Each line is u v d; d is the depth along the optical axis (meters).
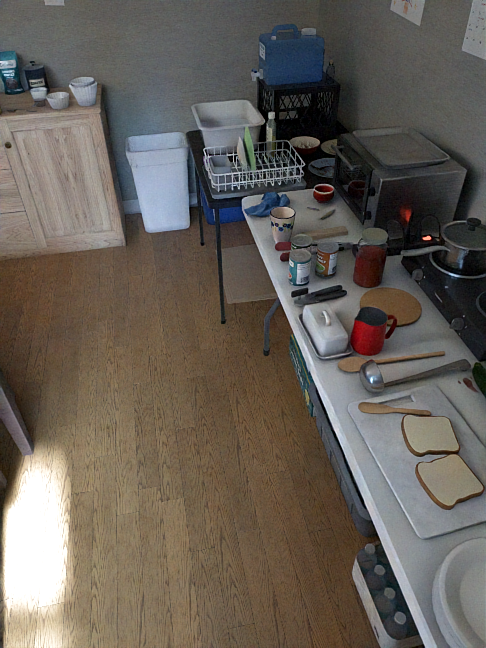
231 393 2.237
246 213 1.958
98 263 3.053
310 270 1.661
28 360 2.429
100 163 2.807
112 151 3.187
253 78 2.439
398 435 1.142
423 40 1.929
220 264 2.354
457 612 0.821
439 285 1.465
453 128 1.823
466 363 1.283
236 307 2.698
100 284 2.888
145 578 1.641
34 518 1.809
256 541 1.725
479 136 1.687
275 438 2.048
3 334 2.578
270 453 1.994
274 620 1.537
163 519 1.795
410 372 1.302
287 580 1.625
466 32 1.673
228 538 1.736
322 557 1.678
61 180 2.827
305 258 1.539
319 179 2.246
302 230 1.856
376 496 1.040
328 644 1.484
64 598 1.600
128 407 2.190
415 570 0.925
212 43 2.946
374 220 1.734
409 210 1.733
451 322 1.413
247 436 2.059
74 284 2.894
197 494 1.866
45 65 2.854
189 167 3.406
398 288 1.575
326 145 2.503
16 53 2.789
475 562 0.887
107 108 3.065
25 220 2.937
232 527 1.766
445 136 1.879
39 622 1.549
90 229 3.059
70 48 2.824
